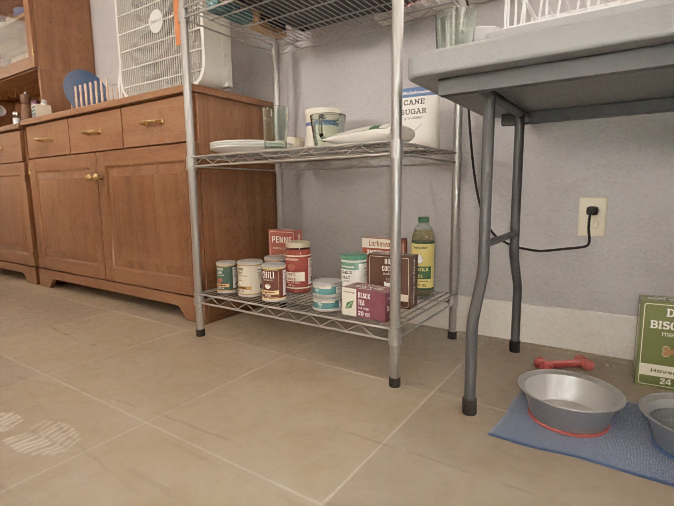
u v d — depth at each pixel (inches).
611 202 48.58
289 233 64.00
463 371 46.27
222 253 65.80
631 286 48.49
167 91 61.25
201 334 58.28
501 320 56.23
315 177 70.34
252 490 28.12
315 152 49.71
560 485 28.29
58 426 36.12
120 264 74.71
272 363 48.96
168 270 67.41
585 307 51.24
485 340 55.76
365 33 58.61
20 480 29.33
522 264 54.53
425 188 60.33
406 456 31.55
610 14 26.81
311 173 70.68
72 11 95.94
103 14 96.65
